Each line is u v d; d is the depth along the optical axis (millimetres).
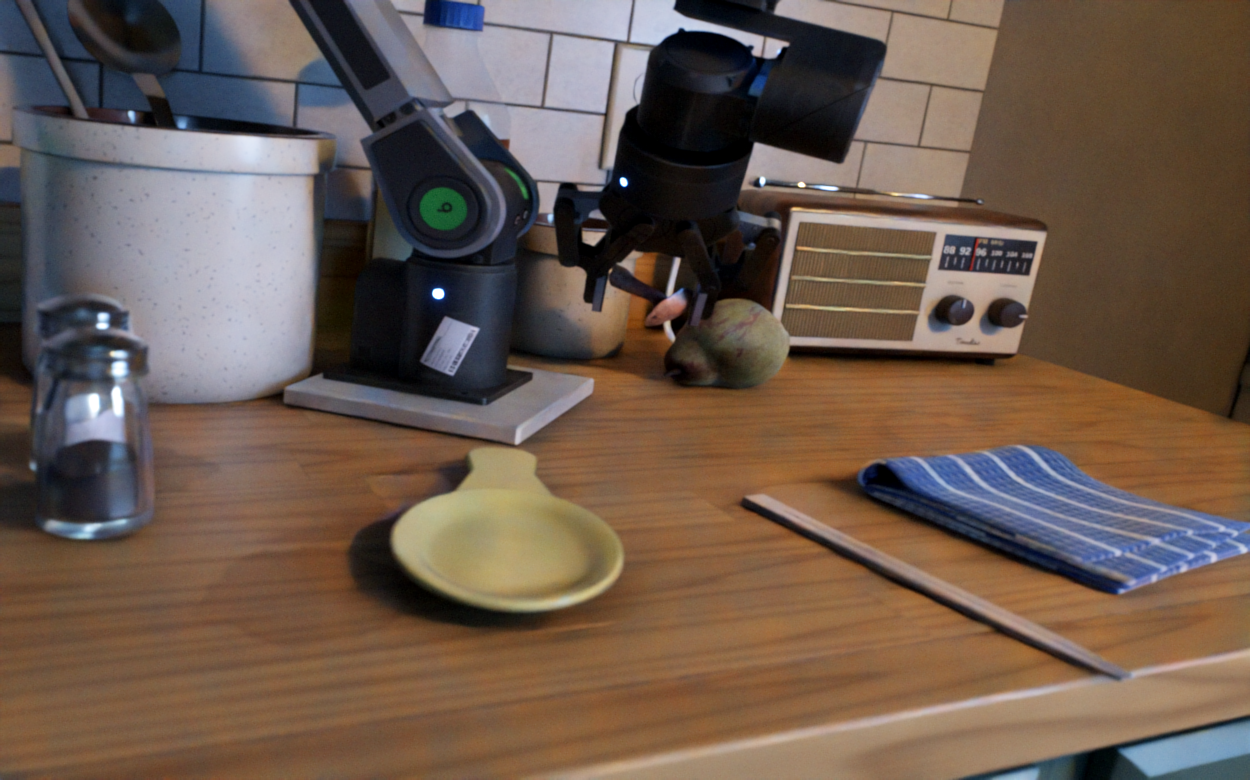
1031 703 418
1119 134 1219
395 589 440
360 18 634
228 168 608
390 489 547
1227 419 900
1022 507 595
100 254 610
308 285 682
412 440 624
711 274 741
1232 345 1416
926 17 1064
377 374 689
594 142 959
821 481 631
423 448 613
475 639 408
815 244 906
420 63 656
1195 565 559
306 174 648
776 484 618
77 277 616
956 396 876
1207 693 467
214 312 632
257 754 326
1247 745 517
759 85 613
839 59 598
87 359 433
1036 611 486
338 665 379
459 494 510
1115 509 610
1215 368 1416
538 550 473
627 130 657
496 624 421
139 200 601
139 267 612
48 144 598
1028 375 987
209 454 567
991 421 810
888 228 923
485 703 366
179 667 367
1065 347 1288
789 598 472
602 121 956
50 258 621
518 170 697
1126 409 896
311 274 683
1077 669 436
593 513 544
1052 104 1165
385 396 660
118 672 360
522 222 689
